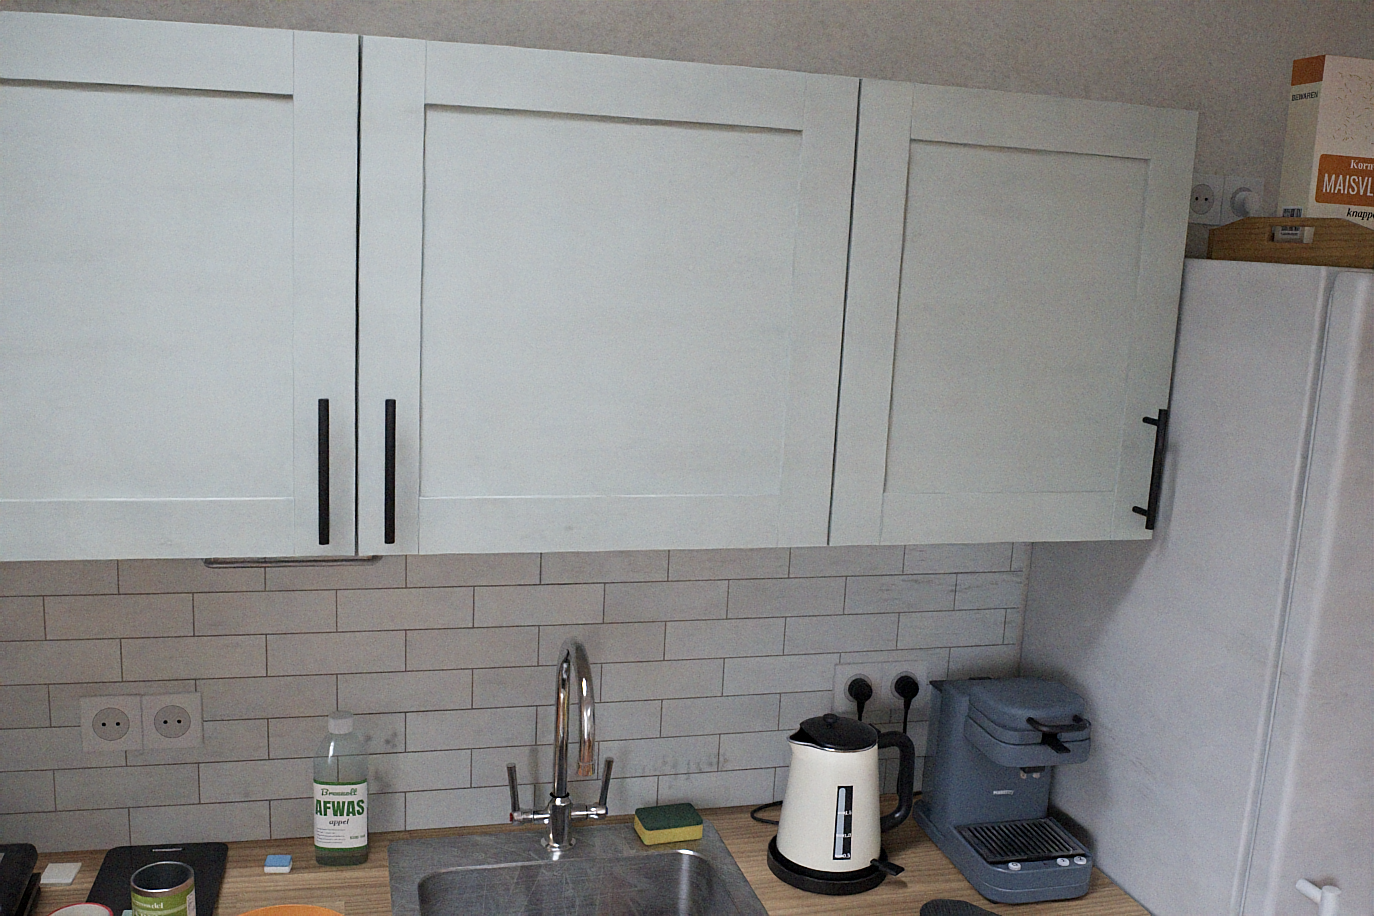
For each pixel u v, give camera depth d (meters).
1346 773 1.537
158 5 1.610
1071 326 1.678
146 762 1.784
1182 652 1.718
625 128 1.473
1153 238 1.678
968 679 1.985
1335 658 1.497
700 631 1.975
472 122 1.426
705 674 1.991
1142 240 1.675
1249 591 1.589
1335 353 1.446
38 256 1.331
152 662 1.761
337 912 1.617
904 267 1.599
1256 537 1.577
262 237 1.389
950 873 1.861
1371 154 1.648
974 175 1.601
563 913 1.853
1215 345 1.653
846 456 1.617
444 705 1.887
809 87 1.514
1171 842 1.736
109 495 1.396
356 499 1.521
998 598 2.108
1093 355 1.696
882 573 2.041
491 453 1.503
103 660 1.742
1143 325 1.699
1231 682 1.620
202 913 1.613
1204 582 1.674
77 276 1.345
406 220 1.419
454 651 1.875
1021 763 1.764
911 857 1.905
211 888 1.675
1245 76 2.055
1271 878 1.544
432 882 1.785
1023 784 1.913
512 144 1.442
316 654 1.821
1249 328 1.589
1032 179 1.623
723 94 1.488
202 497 1.423
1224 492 1.636
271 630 1.797
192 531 1.420
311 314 1.411
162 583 1.744
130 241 1.353
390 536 1.437
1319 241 1.578
